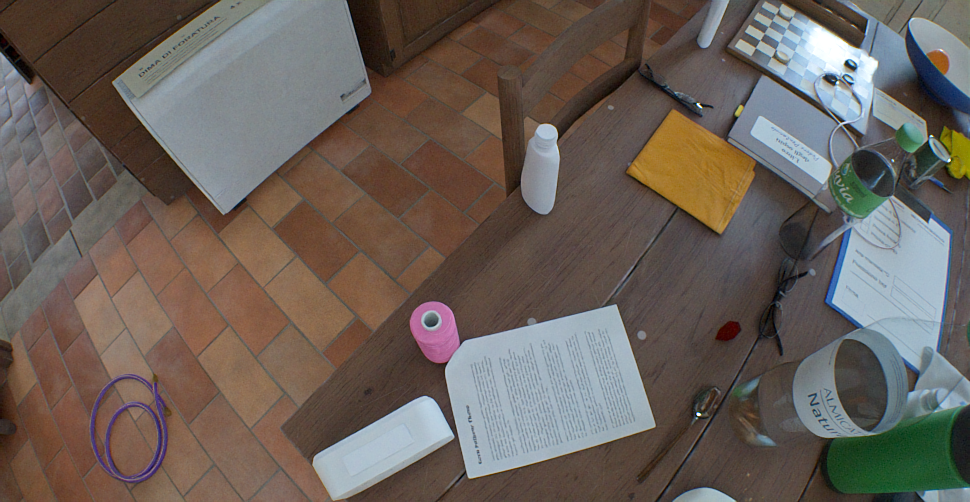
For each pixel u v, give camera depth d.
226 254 1.421
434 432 0.395
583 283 0.532
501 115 0.518
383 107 1.682
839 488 0.388
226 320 1.322
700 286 0.525
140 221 1.495
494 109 1.655
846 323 0.494
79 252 1.453
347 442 0.390
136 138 1.232
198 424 1.175
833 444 0.411
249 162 1.358
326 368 1.251
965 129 0.658
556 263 0.544
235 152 1.287
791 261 0.524
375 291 1.352
